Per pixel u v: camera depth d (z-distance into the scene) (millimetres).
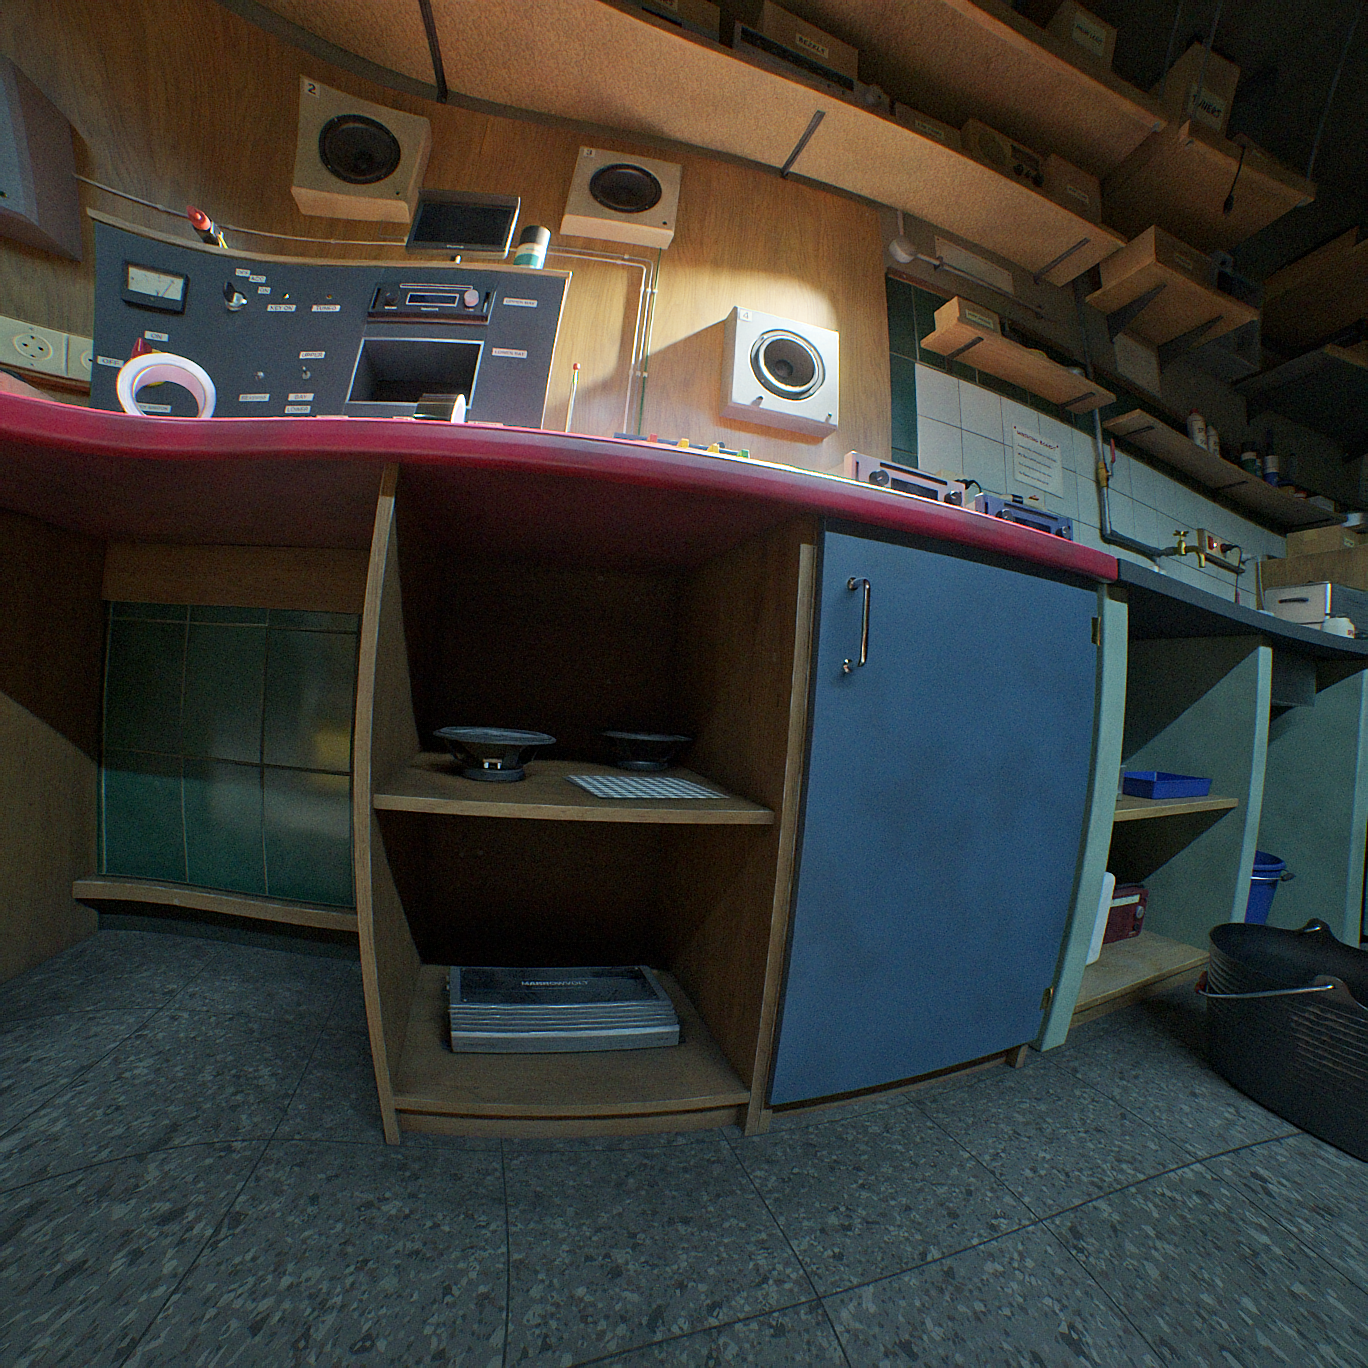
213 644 1081
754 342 1290
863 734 776
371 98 1090
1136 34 1700
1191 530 1861
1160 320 1690
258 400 751
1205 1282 511
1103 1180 611
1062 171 1359
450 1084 706
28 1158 559
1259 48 1757
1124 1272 507
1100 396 1520
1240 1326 485
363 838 641
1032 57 1212
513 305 854
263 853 1119
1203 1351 463
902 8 1157
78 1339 430
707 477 685
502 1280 471
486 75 1113
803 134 1239
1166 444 1687
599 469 656
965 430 1545
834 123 1199
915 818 801
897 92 1328
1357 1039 657
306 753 1146
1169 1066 839
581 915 1287
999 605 833
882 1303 469
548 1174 647
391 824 786
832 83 1141
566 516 873
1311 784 1401
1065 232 1416
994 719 833
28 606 816
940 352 1513
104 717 1008
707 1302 468
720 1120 793
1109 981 1100
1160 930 1334
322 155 1009
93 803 980
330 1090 719
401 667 820
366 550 1144
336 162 1019
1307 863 1392
